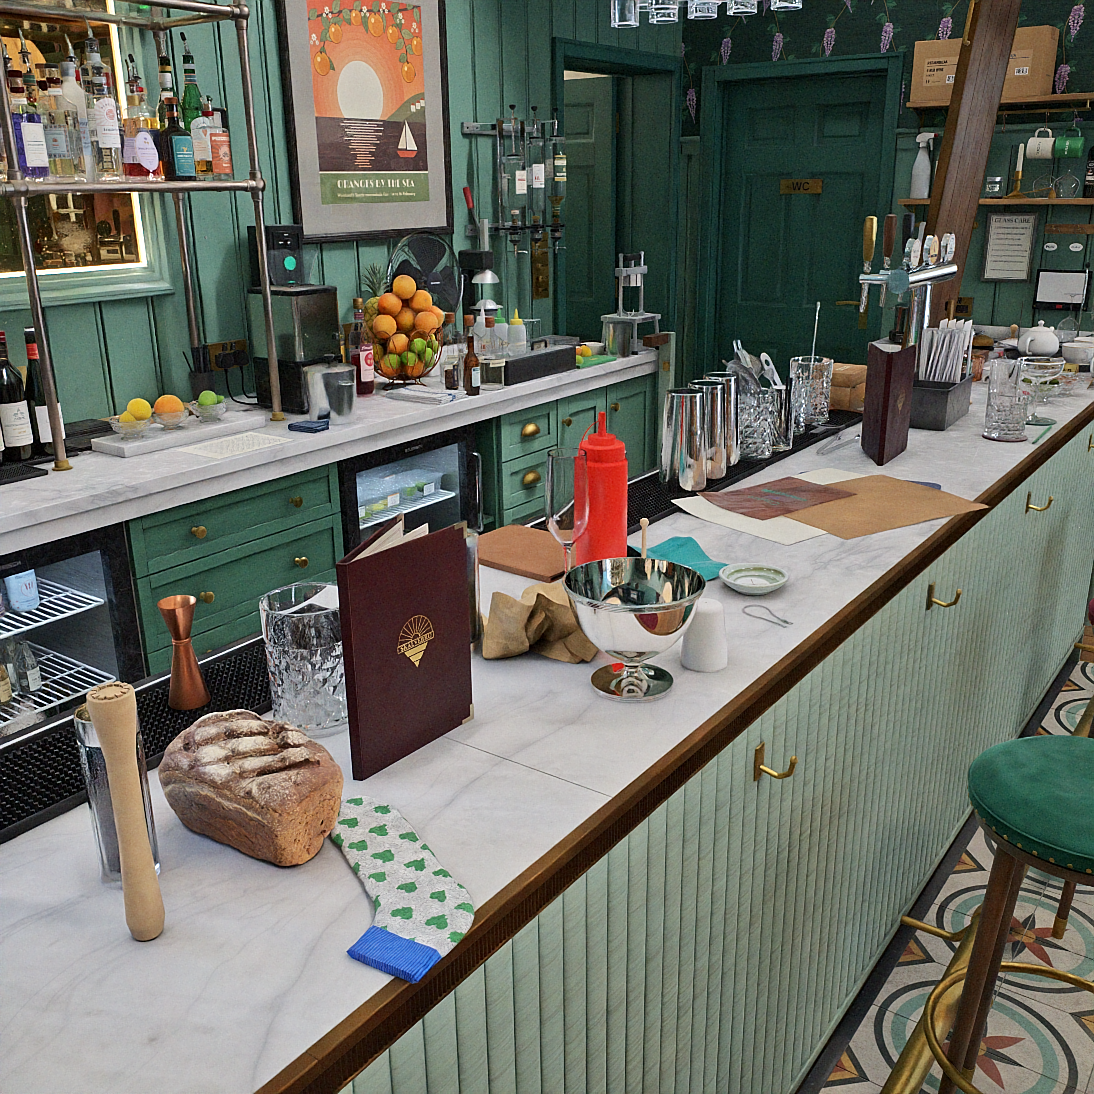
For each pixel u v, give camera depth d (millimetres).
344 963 811
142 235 3159
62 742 1123
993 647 2572
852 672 1728
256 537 2889
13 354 2935
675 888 1310
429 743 1128
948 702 2297
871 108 5037
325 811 926
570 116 5682
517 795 1030
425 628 1089
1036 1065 2065
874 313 5159
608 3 4826
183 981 795
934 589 2022
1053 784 1582
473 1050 1002
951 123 3185
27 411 2687
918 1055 1812
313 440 2951
